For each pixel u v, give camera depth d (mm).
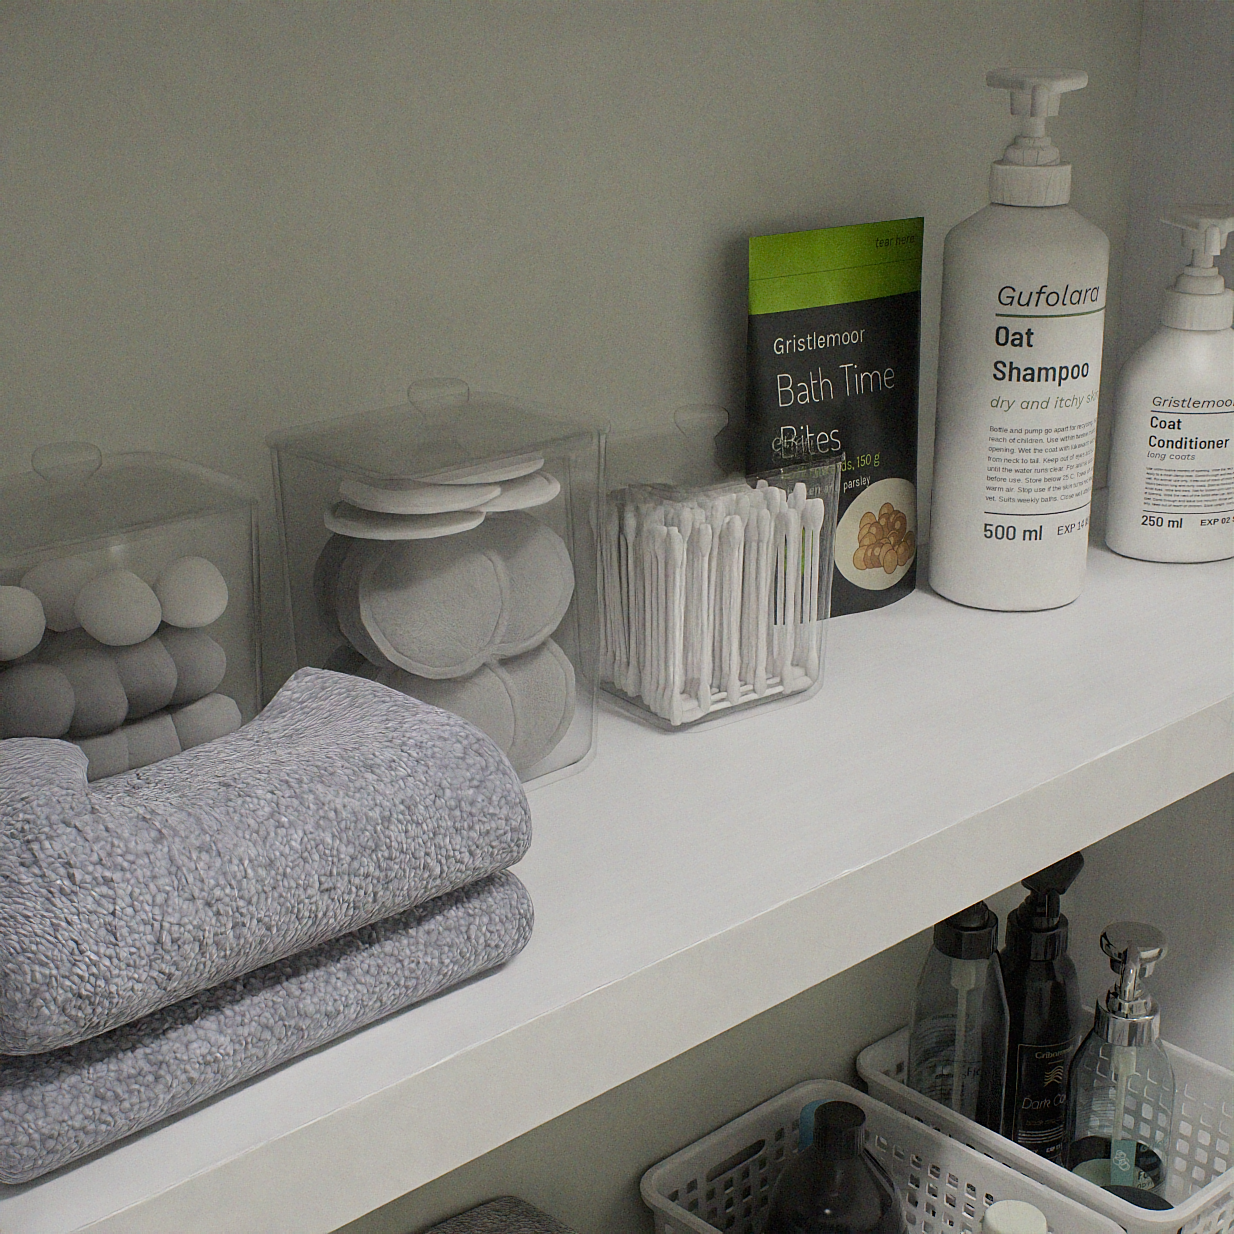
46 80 618
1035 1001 1032
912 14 884
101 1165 490
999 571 874
